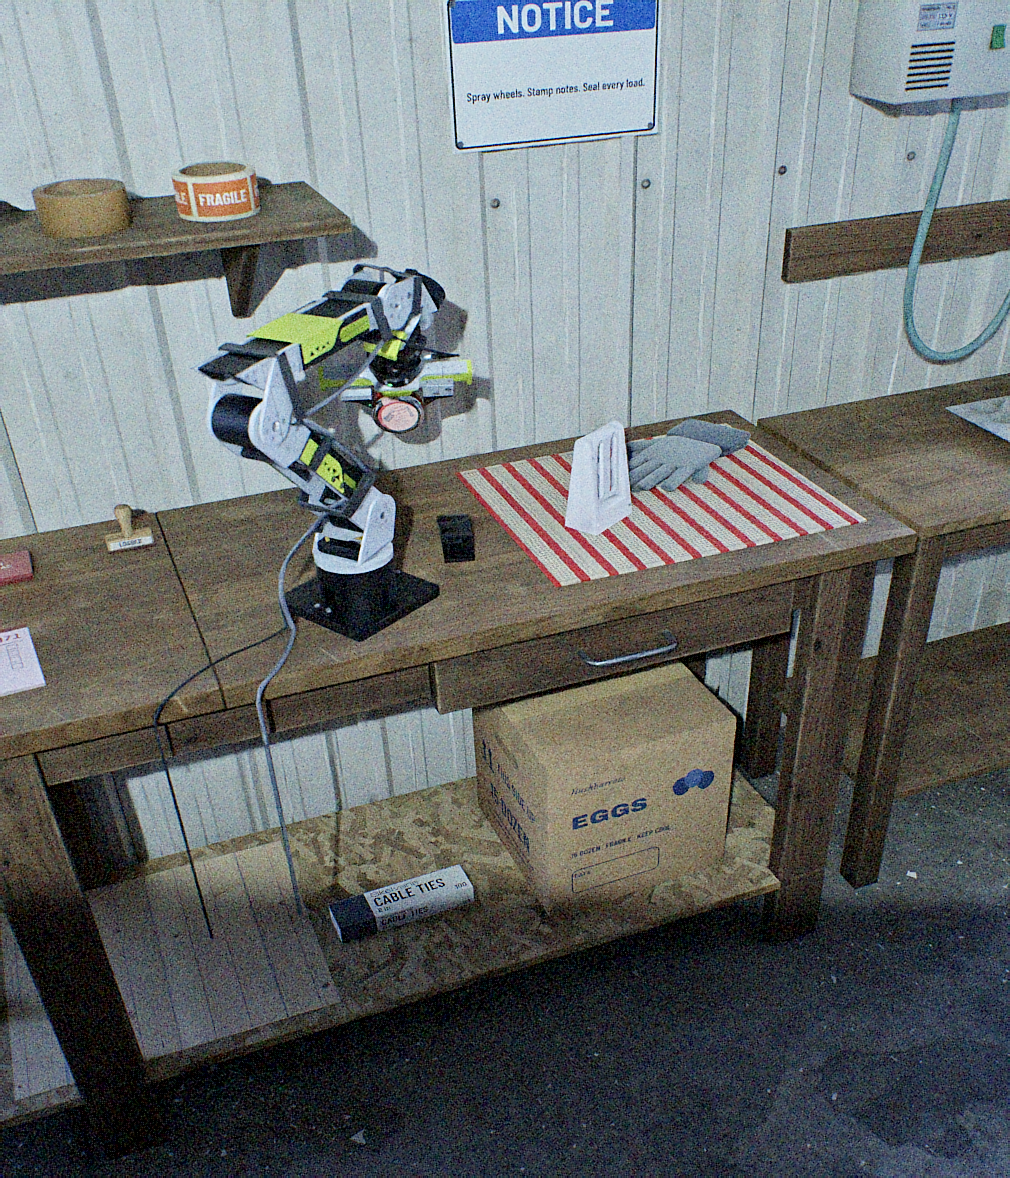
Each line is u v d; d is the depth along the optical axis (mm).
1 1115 1719
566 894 1992
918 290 2118
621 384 1983
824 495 1792
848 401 2192
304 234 1445
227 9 1504
